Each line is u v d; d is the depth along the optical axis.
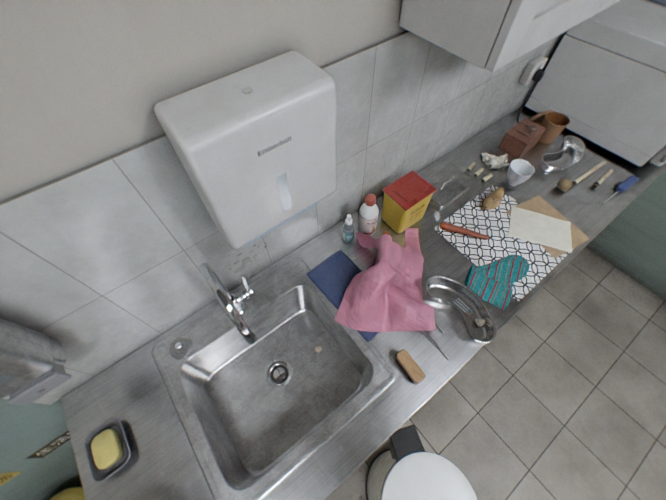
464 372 1.731
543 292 1.978
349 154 0.941
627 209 1.836
